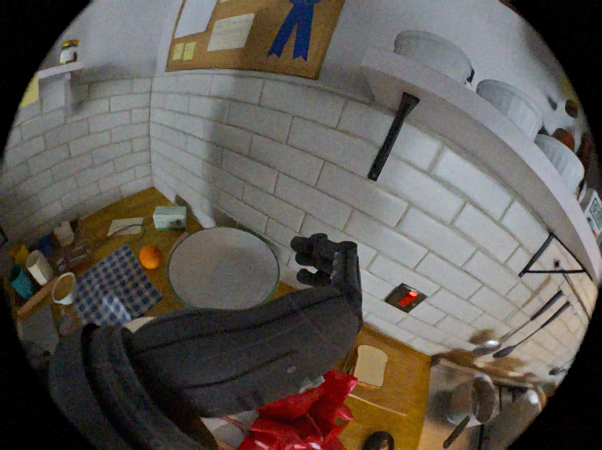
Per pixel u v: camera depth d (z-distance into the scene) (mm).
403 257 383
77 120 288
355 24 217
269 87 344
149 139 651
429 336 440
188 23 307
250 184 495
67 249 330
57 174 288
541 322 207
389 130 287
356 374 367
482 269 295
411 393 342
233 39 303
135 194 695
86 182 434
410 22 171
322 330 53
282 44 277
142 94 490
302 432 219
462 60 85
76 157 350
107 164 503
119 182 597
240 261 561
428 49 93
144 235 549
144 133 607
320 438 193
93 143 399
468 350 388
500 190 224
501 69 128
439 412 291
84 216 468
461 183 264
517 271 243
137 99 484
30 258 157
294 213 466
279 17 245
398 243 376
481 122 88
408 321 453
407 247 370
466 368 383
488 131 90
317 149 368
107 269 386
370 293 472
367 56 106
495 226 252
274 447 192
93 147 407
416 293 396
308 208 441
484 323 331
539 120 61
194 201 653
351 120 312
